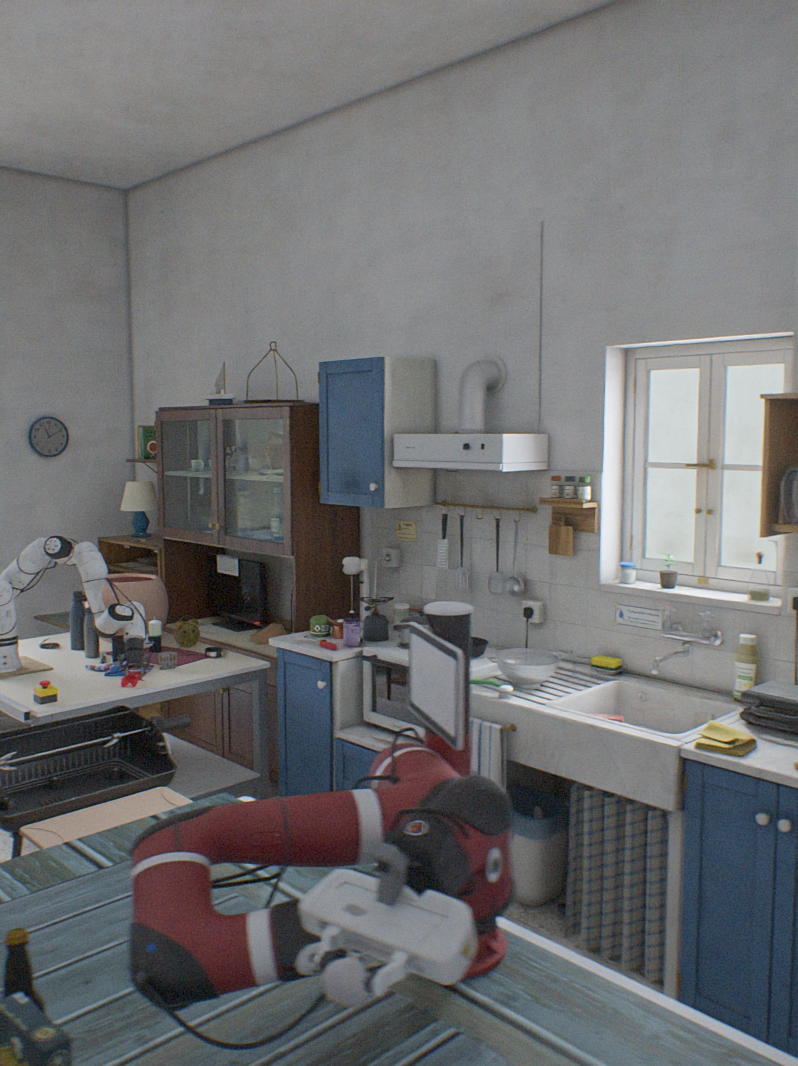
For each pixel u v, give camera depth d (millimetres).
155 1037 1407
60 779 2885
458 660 1480
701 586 3444
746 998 2643
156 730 2930
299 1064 1346
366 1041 1397
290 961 1157
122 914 1766
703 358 3378
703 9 3145
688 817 2726
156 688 3869
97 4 3394
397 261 4277
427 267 4145
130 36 3669
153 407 5949
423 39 3703
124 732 3089
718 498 3377
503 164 3799
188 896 1207
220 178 5238
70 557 4066
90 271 5871
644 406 3566
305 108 4490
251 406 4490
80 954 1631
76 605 4500
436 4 3400
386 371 3946
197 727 5032
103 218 5904
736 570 3346
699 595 3295
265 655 4541
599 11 3431
